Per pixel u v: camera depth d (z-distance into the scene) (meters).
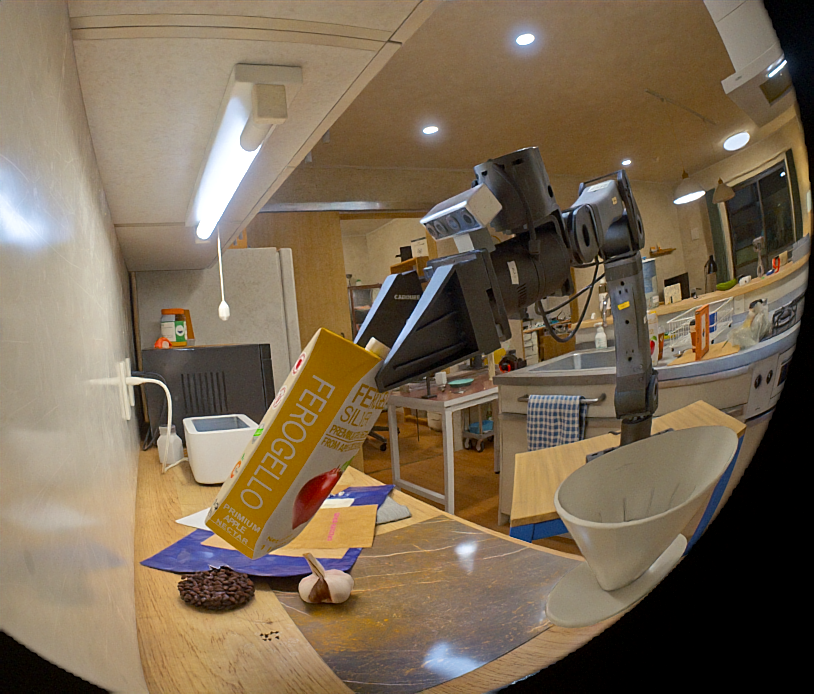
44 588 0.124
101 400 0.532
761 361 0.681
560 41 2.117
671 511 0.096
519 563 0.363
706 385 0.956
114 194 0.837
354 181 3.872
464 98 2.800
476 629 0.251
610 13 1.800
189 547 0.532
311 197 3.732
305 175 3.760
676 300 1.754
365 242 6.810
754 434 0.572
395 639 0.270
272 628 0.316
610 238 0.601
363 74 0.521
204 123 0.603
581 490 0.186
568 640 0.150
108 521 0.373
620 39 2.024
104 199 0.802
